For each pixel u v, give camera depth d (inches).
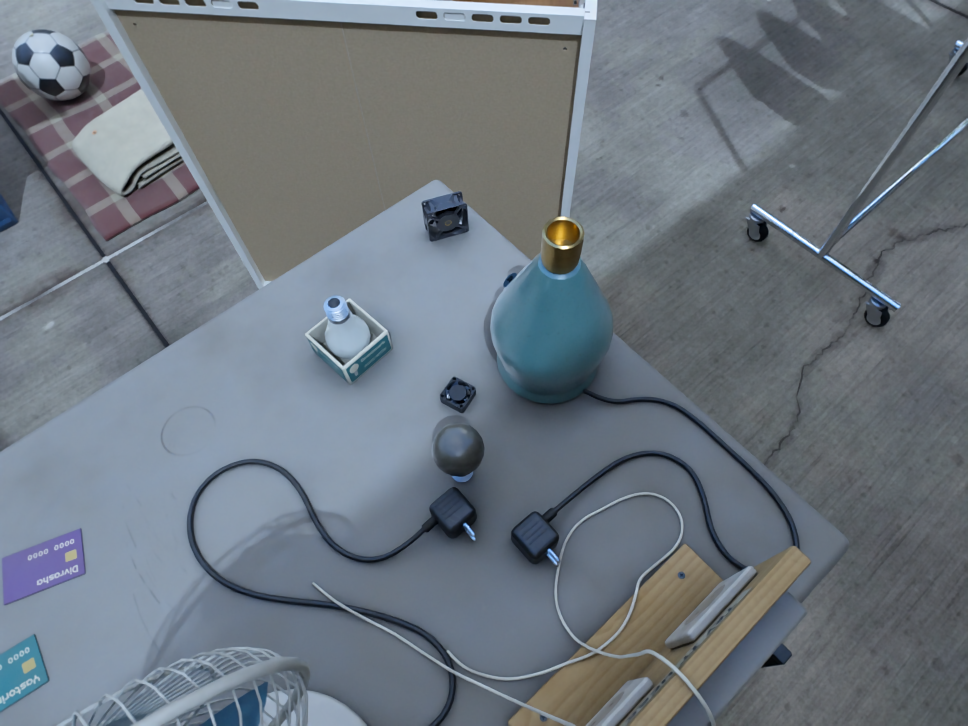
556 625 25.90
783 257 71.04
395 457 29.58
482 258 35.17
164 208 76.14
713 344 65.74
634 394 30.93
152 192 77.18
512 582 26.76
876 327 66.36
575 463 29.27
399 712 24.49
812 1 93.98
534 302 25.45
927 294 68.26
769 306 67.89
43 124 83.49
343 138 47.57
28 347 67.16
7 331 68.19
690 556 26.45
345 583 26.86
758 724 49.12
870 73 85.90
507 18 37.76
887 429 60.79
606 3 94.71
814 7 93.26
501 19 37.86
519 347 27.01
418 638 25.76
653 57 88.41
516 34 38.59
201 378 31.82
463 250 35.47
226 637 25.92
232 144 49.46
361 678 25.09
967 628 52.15
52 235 74.66
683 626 21.95
